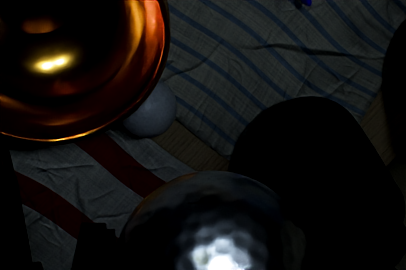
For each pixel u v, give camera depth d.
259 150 0.541
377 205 0.491
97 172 0.551
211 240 0.136
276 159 0.525
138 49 0.439
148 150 0.556
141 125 0.490
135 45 0.440
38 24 0.438
